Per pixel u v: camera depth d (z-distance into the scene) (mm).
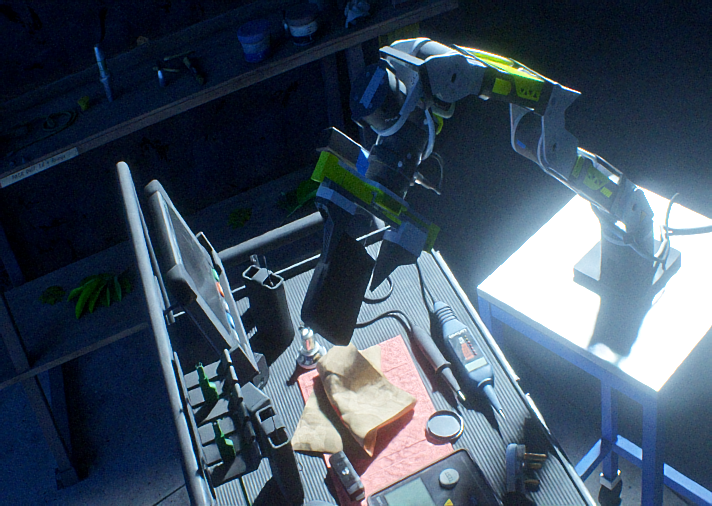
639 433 2526
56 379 3046
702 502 2091
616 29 4048
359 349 1641
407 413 1513
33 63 2528
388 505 1311
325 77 2850
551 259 1771
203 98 2371
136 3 2544
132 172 2867
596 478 2454
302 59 2410
